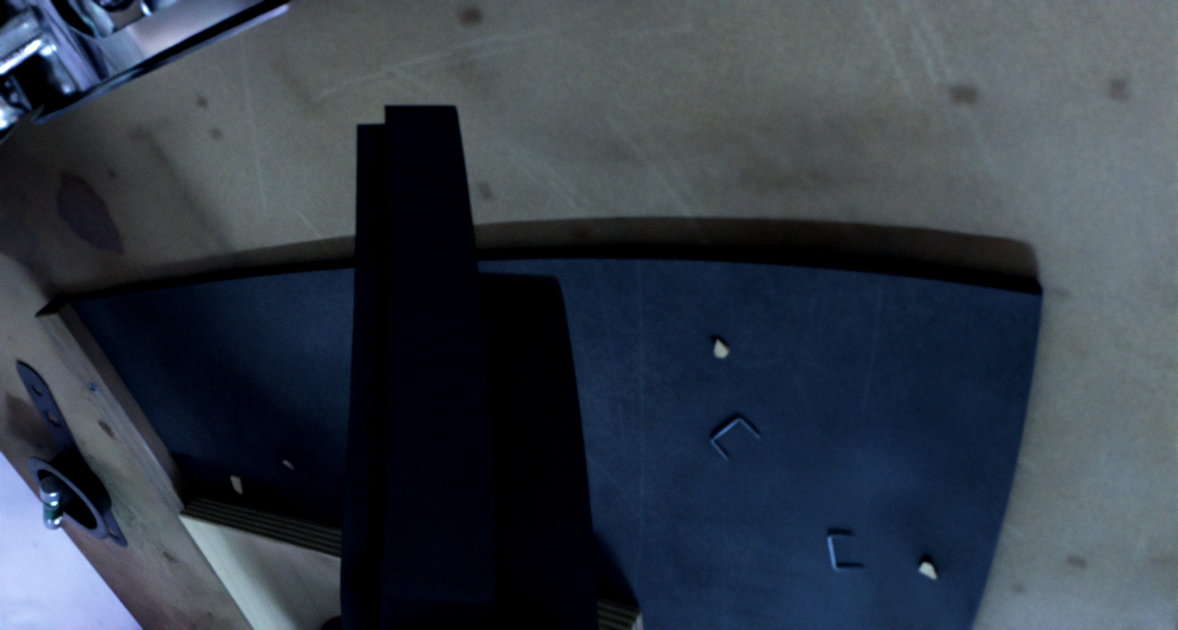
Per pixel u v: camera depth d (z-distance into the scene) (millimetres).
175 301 246
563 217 130
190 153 188
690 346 127
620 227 123
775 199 95
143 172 207
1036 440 81
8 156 244
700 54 85
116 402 322
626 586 195
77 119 205
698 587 173
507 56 110
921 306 83
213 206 201
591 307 138
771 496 136
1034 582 95
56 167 232
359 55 131
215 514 338
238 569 353
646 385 142
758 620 163
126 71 83
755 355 117
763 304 108
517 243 144
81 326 302
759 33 76
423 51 121
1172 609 69
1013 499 91
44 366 374
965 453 92
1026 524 91
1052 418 76
